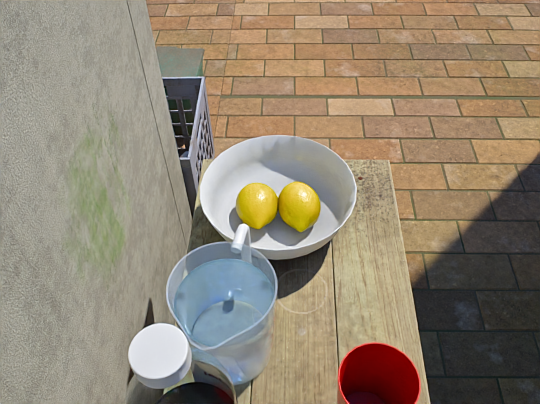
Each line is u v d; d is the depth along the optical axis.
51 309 0.542
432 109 1.768
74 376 0.601
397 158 1.612
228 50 2.051
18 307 0.474
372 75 1.911
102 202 0.692
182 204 1.216
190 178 1.248
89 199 0.647
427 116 1.748
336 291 0.652
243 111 1.788
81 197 0.621
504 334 1.201
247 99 1.833
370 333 0.611
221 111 1.792
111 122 0.724
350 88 1.861
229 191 0.744
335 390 0.567
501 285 1.291
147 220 0.915
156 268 0.980
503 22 2.148
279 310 0.636
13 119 0.463
